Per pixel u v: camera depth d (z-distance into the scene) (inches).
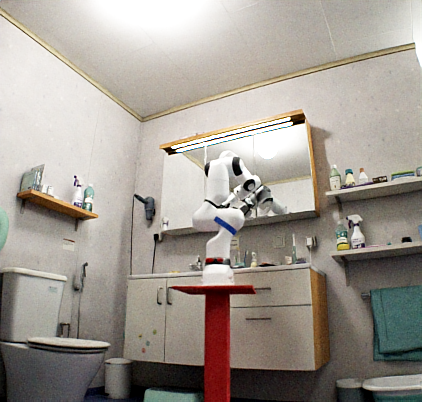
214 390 54.22
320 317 72.79
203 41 96.53
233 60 104.05
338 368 76.57
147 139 129.76
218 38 95.40
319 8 83.92
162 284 83.66
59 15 85.11
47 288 76.79
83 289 95.52
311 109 102.03
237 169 71.00
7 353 64.91
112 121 118.43
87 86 109.20
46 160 90.81
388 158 86.92
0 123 78.92
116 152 118.11
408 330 68.73
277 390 81.14
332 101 99.62
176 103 125.55
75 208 90.06
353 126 94.21
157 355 78.06
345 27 89.49
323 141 97.05
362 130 92.61
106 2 82.30
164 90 118.22
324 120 98.93
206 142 108.65
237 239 99.71
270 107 109.00
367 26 88.40
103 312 100.80
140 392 97.64
